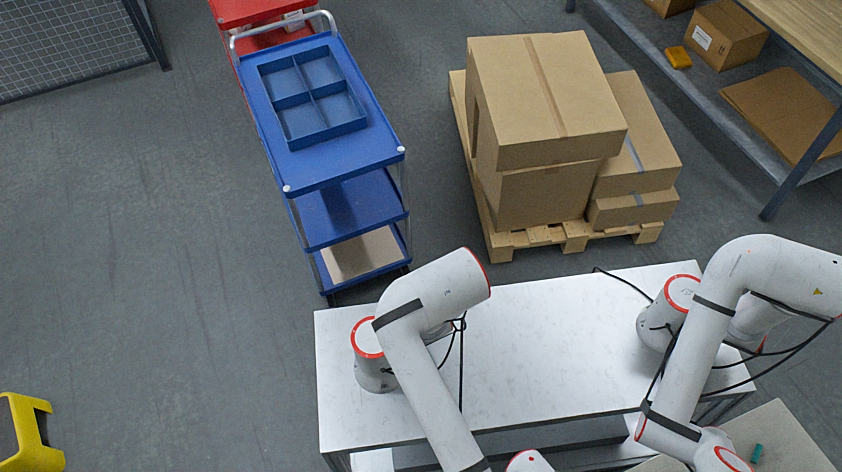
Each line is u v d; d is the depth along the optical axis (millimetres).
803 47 2385
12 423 2320
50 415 2559
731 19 3156
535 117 2413
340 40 2517
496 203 2675
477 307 1804
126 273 2937
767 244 1167
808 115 2988
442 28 3871
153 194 3205
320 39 2534
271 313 2783
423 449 2171
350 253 2766
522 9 3944
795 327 2643
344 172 2097
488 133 2525
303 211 2475
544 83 2515
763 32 3095
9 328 2796
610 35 3765
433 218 3045
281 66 2417
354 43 3824
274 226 3057
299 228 2238
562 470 2220
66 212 3161
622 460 2231
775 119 2982
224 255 2972
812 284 1134
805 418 2427
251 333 2731
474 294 1174
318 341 1764
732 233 2924
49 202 3202
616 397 1637
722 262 1199
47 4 4176
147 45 3597
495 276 2844
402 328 1135
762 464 1469
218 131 3443
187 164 3313
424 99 3520
